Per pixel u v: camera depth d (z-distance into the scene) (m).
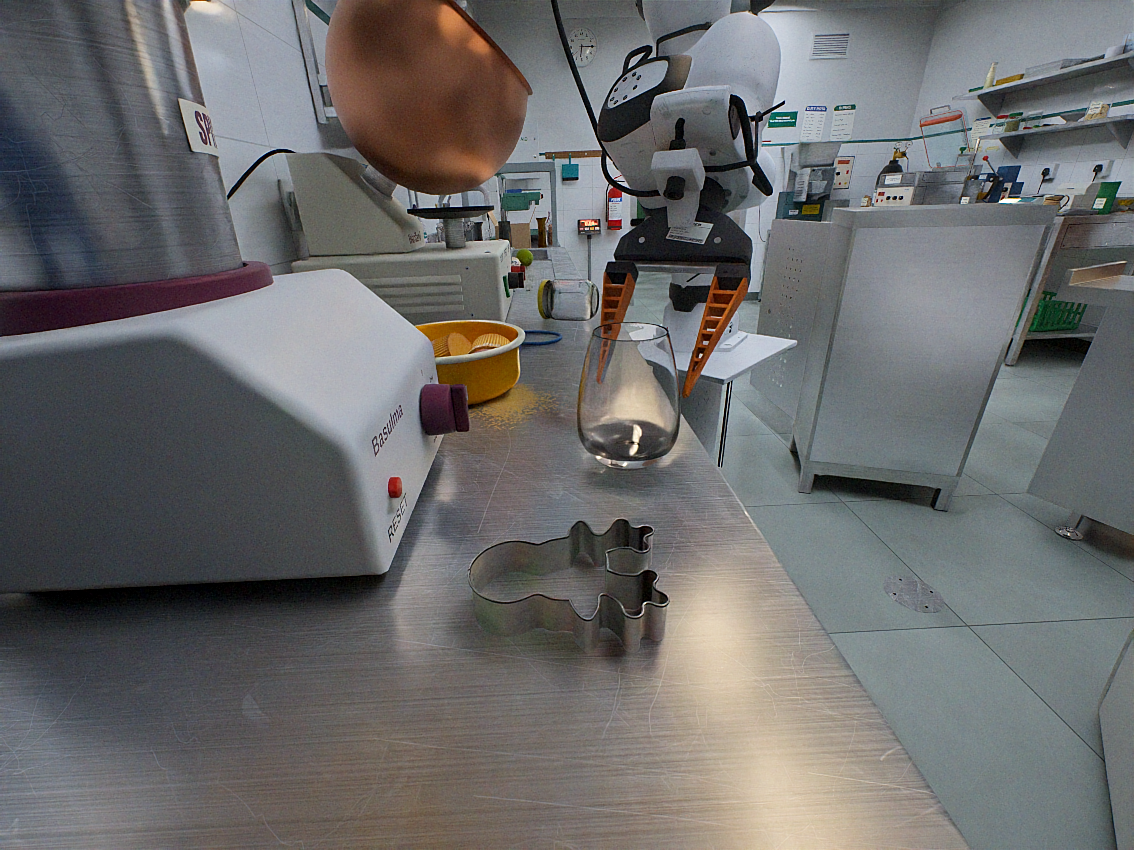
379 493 0.281
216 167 0.299
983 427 2.386
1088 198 3.073
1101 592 1.406
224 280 0.285
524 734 0.209
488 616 0.253
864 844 0.169
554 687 0.228
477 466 0.424
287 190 0.943
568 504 0.366
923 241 1.474
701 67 0.454
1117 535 1.628
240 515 0.260
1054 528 1.660
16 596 0.298
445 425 0.379
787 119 4.710
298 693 0.231
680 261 0.437
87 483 0.249
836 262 1.683
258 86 0.878
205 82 0.737
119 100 0.238
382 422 0.291
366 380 0.300
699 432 1.127
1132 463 1.424
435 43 0.714
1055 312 3.290
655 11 0.586
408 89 0.733
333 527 0.265
